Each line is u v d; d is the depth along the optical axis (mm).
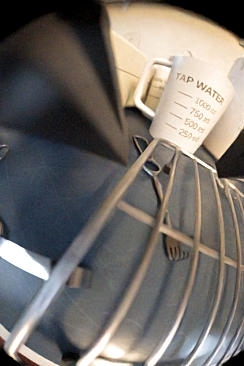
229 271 66
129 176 61
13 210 60
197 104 108
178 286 56
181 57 74
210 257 73
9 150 88
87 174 96
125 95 201
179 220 90
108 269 57
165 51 209
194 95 101
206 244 81
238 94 112
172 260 62
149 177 113
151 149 88
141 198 94
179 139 156
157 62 106
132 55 116
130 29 151
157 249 71
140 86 147
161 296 51
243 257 78
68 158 103
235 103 132
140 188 101
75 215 72
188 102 112
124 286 53
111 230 72
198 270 65
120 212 82
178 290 55
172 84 112
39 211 66
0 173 72
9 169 78
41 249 53
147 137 179
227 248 82
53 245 57
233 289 54
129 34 176
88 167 102
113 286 52
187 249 75
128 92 202
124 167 113
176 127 145
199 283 59
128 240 71
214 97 91
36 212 65
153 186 107
